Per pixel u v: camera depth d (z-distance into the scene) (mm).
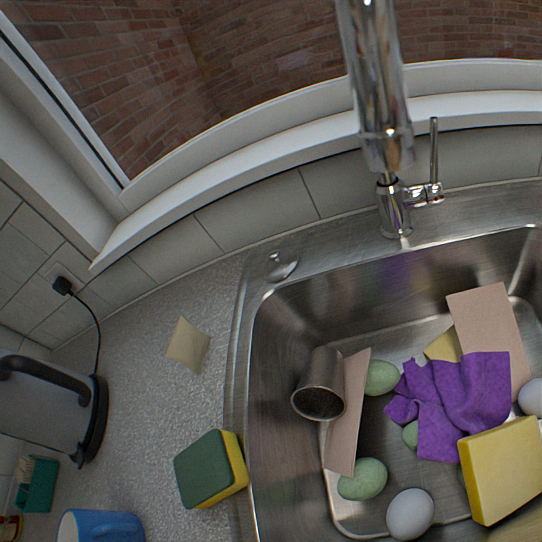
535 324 485
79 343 320
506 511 278
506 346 418
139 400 256
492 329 417
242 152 318
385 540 300
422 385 409
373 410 420
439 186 333
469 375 384
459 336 400
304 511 278
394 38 66
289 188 345
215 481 183
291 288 355
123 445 215
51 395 139
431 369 445
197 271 385
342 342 487
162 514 176
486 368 398
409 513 287
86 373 277
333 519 327
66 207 168
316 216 403
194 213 307
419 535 283
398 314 473
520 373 416
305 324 422
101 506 154
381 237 379
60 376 146
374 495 322
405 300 447
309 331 437
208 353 297
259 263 373
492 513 268
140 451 215
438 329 491
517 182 442
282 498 251
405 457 380
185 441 232
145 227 258
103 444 209
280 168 294
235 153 323
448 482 358
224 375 280
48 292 214
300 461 322
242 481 200
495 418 391
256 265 371
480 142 369
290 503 261
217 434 208
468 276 440
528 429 344
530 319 491
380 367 400
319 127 320
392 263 374
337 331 465
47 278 197
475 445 292
